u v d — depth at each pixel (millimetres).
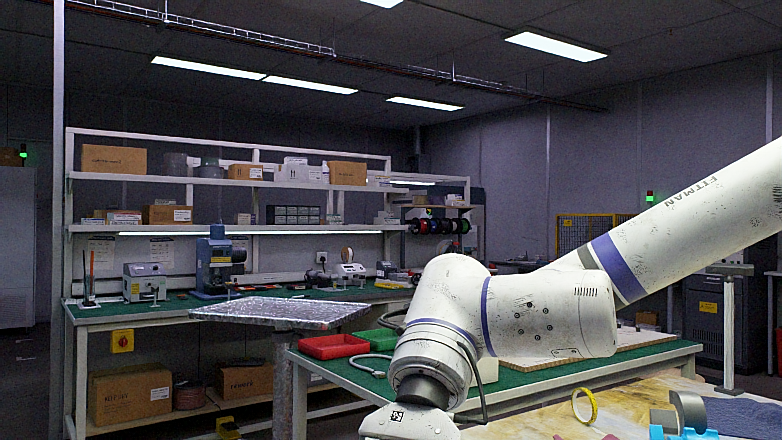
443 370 596
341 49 5294
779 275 4778
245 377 3554
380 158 4570
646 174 6271
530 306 616
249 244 3953
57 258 3306
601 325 583
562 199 7218
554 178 7328
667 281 705
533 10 4271
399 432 560
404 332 648
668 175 6063
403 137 10121
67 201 3290
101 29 4821
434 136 9424
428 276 717
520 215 7811
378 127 9793
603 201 6720
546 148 7443
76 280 3362
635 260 699
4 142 6569
